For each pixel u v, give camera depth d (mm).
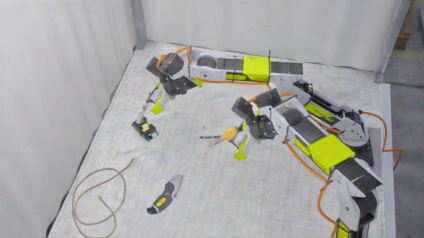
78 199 1468
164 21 1859
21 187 1226
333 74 1829
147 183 1512
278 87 1327
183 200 1473
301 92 1344
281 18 1742
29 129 1215
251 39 1845
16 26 1082
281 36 1808
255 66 1309
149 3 1805
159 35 1916
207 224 1420
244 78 1307
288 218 1434
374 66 1823
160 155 1582
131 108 1716
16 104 1138
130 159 1572
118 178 1524
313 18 1706
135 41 1929
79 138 1526
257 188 1501
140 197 1479
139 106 1722
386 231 1410
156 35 1921
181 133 1642
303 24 1739
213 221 1427
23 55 1126
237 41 1873
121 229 1409
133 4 1779
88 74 1514
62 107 1374
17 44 1094
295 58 1876
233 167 1552
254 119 1222
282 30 1785
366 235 1104
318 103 1451
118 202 1468
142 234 1399
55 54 1278
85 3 1422
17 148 1165
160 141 1620
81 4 1384
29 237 1302
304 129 1089
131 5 1805
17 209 1209
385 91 1776
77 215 1439
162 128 1656
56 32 1273
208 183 1513
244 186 1506
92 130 1633
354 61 1831
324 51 1820
